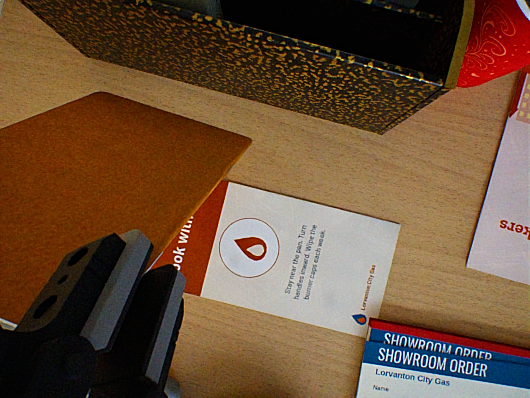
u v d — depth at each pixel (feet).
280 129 0.936
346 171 0.933
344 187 0.933
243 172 0.935
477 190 0.931
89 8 0.636
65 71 0.941
